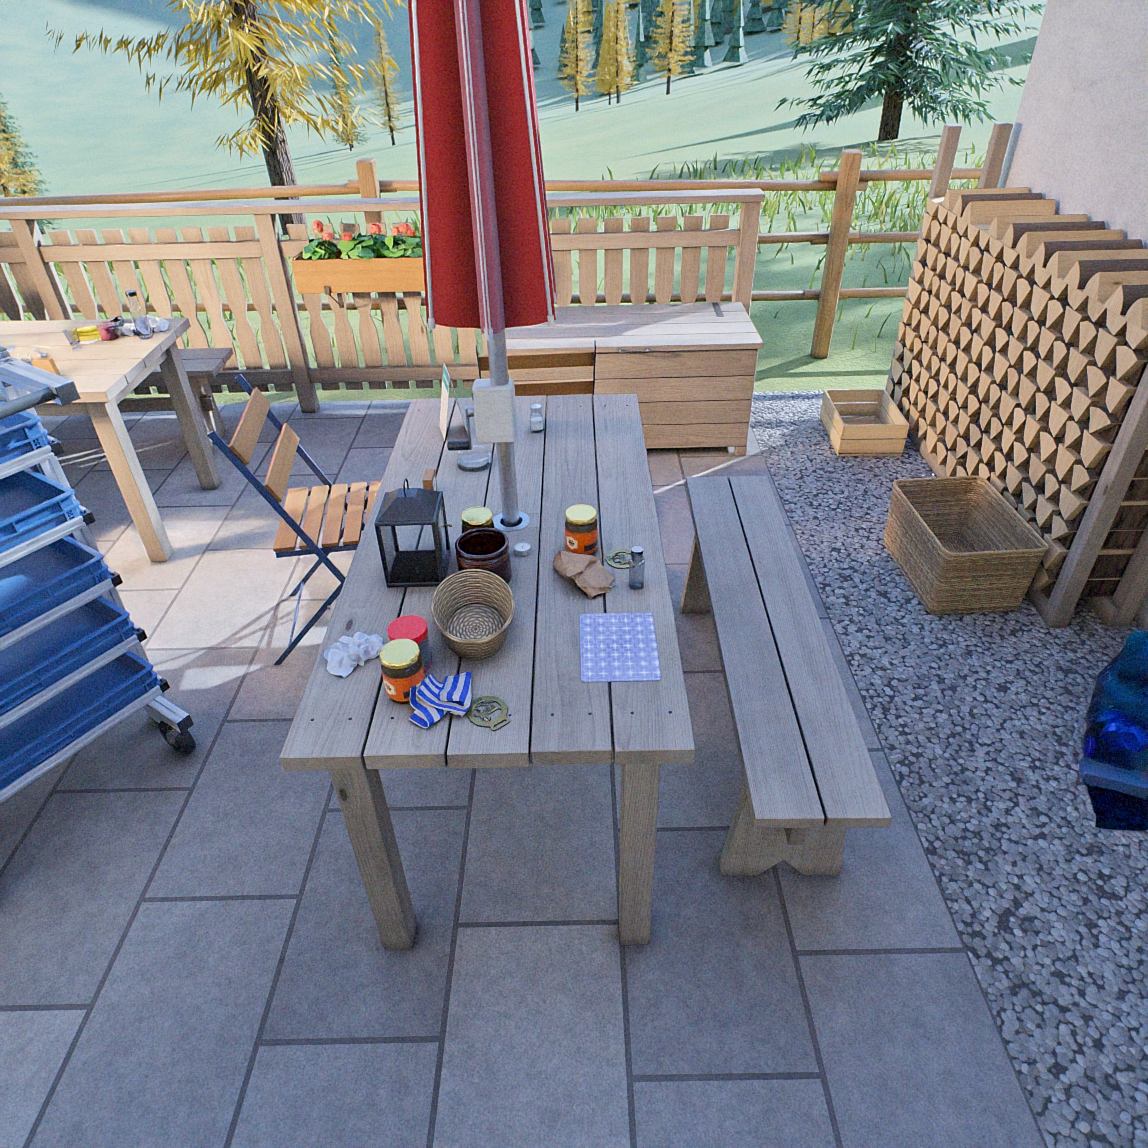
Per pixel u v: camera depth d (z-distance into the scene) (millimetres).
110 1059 1723
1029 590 2892
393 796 2260
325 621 2887
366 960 1883
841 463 3734
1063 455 2629
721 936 1912
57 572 2030
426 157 1476
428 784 2291
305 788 2289
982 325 3122
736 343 3468
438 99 1428
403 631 1539
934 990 1801
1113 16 2857
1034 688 2547
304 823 2194
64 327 3248
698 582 2797
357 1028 1762
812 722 1854
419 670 1484
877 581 3009
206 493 3634
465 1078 1677
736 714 1879
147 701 2193
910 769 2300
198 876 2071
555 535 1963
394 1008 1794
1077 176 3076
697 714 2486
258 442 4029
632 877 1735
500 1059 1705
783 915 1951
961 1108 1615
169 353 3281
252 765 2361
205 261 3886
